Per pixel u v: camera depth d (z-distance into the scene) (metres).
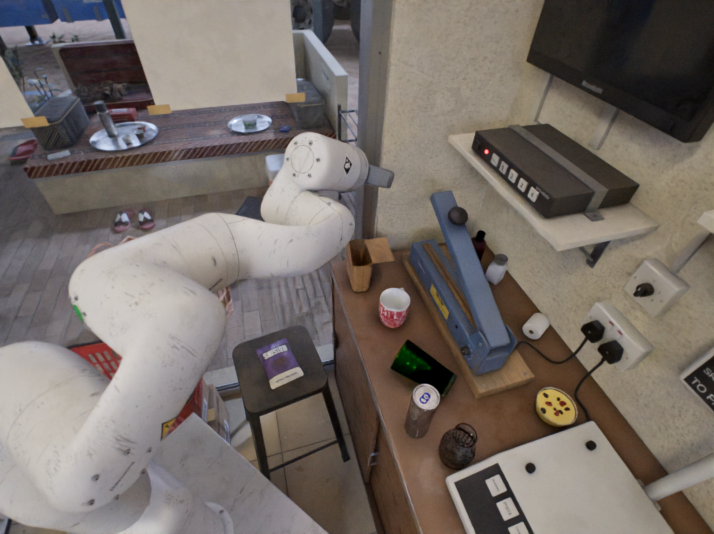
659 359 0.776
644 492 0.690
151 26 0.754
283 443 1.652
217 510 0.725
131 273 0.300
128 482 0.290
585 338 0.895
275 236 0.416
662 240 0.727
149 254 0.328
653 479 0.783
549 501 0.677
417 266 1.141
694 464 0.597
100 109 2.679
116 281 0.293
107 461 0.263
